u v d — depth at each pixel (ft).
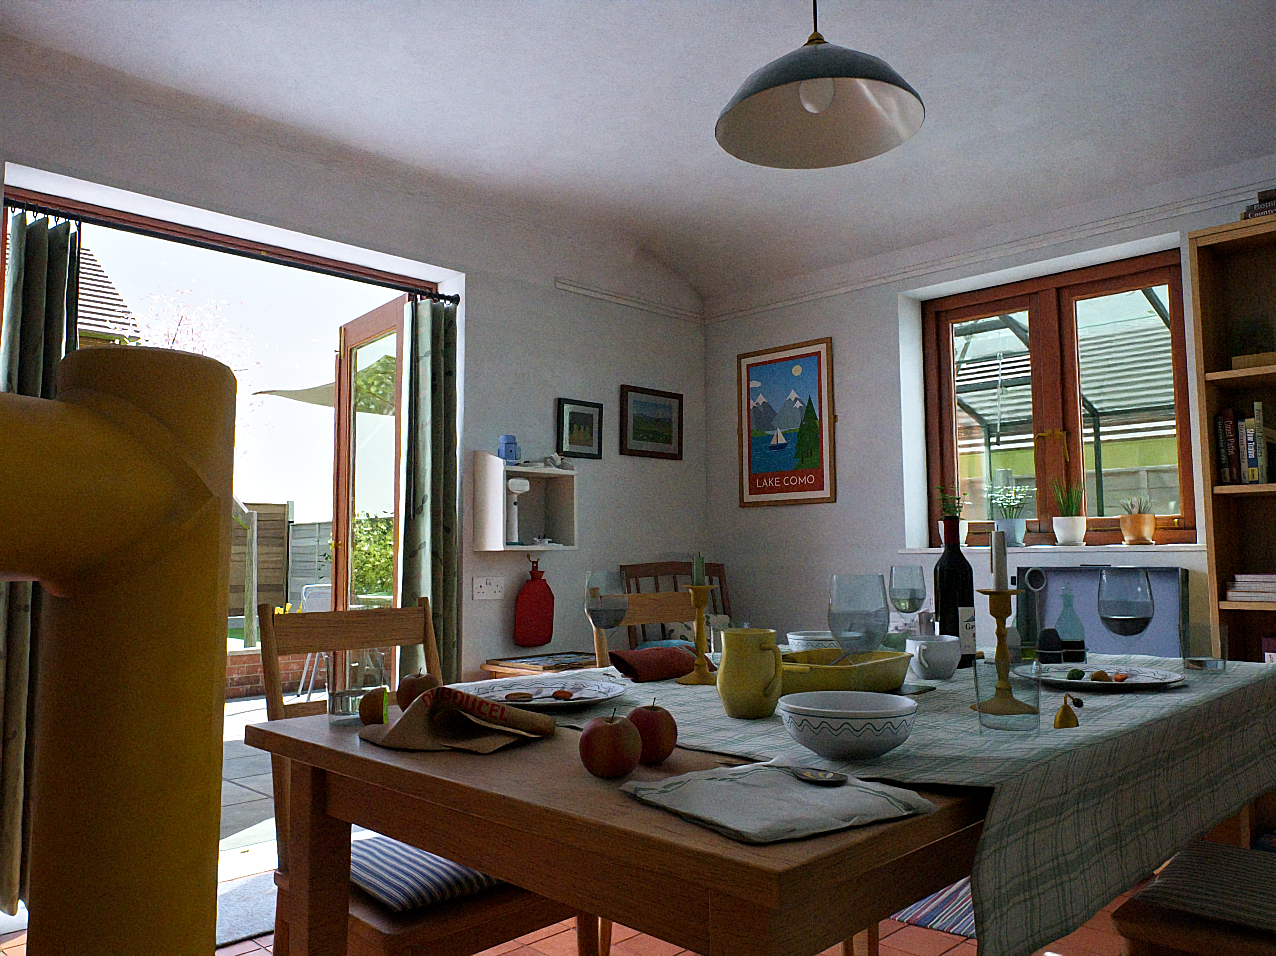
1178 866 4.841
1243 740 5.015
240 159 10.234
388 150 11.010
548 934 8.209
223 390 1.551
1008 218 11.960
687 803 2.816
